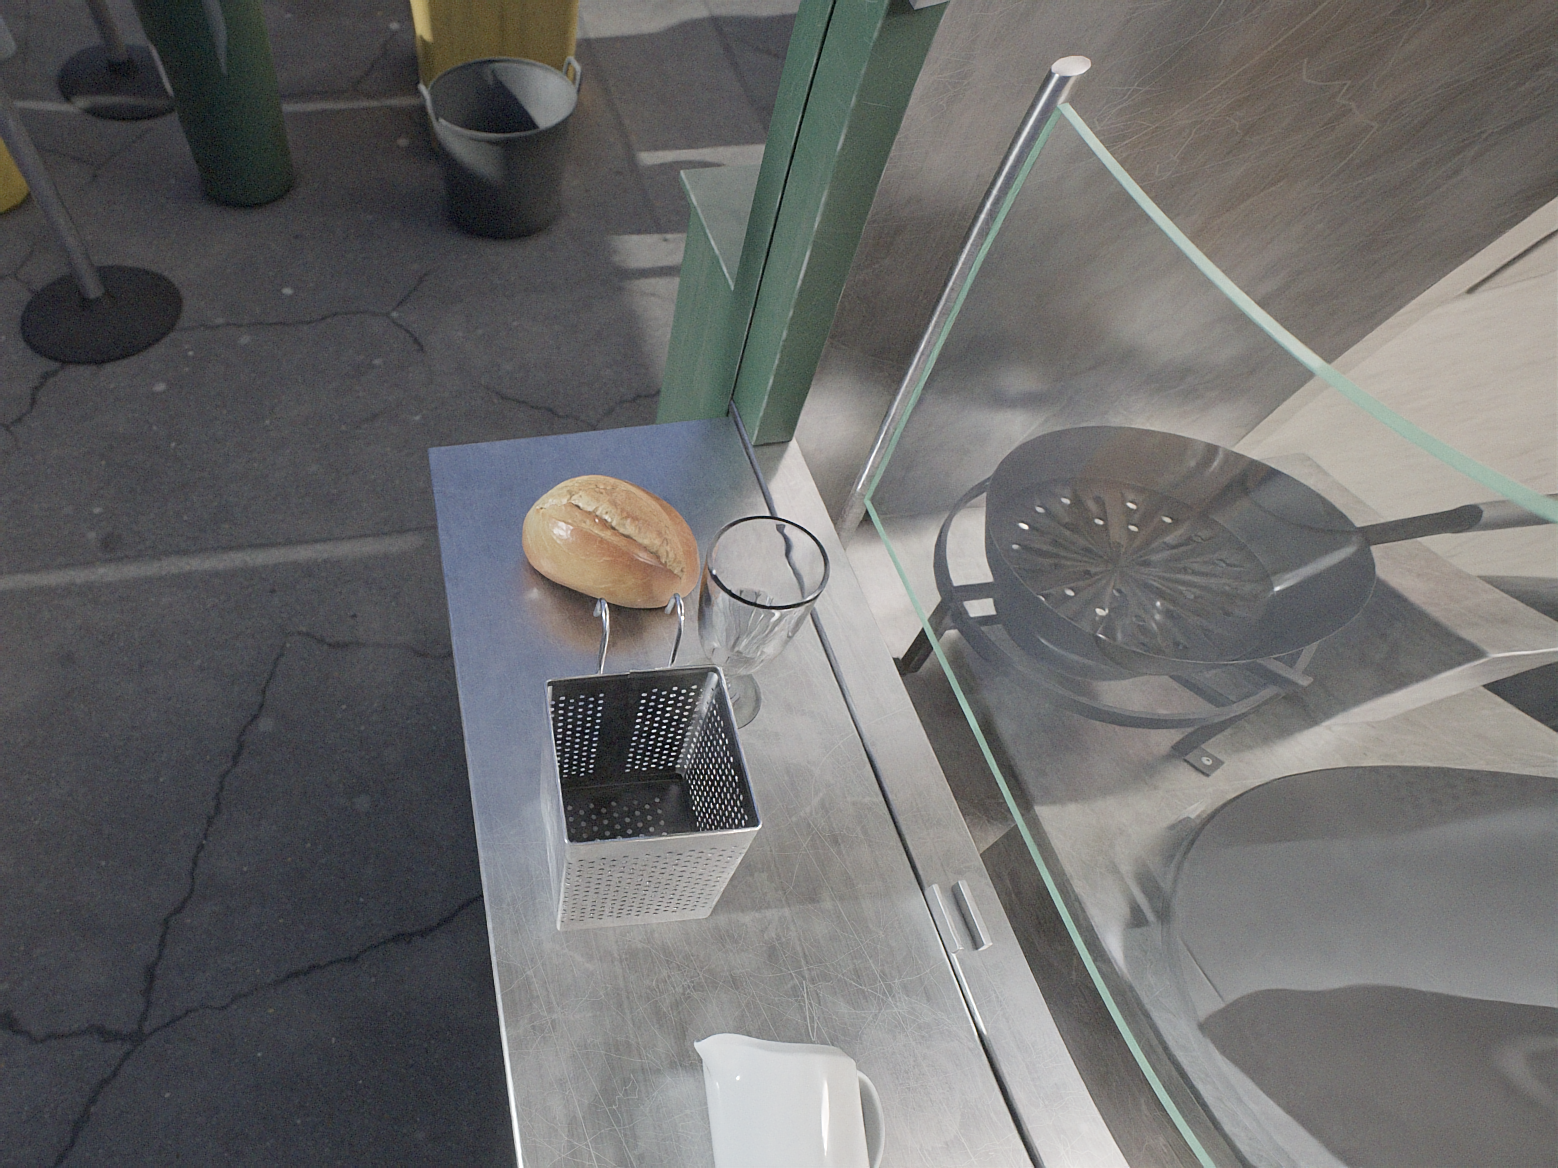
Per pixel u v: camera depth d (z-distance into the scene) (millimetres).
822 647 704
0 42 3111
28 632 1907
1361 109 747
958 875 600
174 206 2764
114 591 1967
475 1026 1483
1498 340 984
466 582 737
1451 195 830
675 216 2747
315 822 1676
